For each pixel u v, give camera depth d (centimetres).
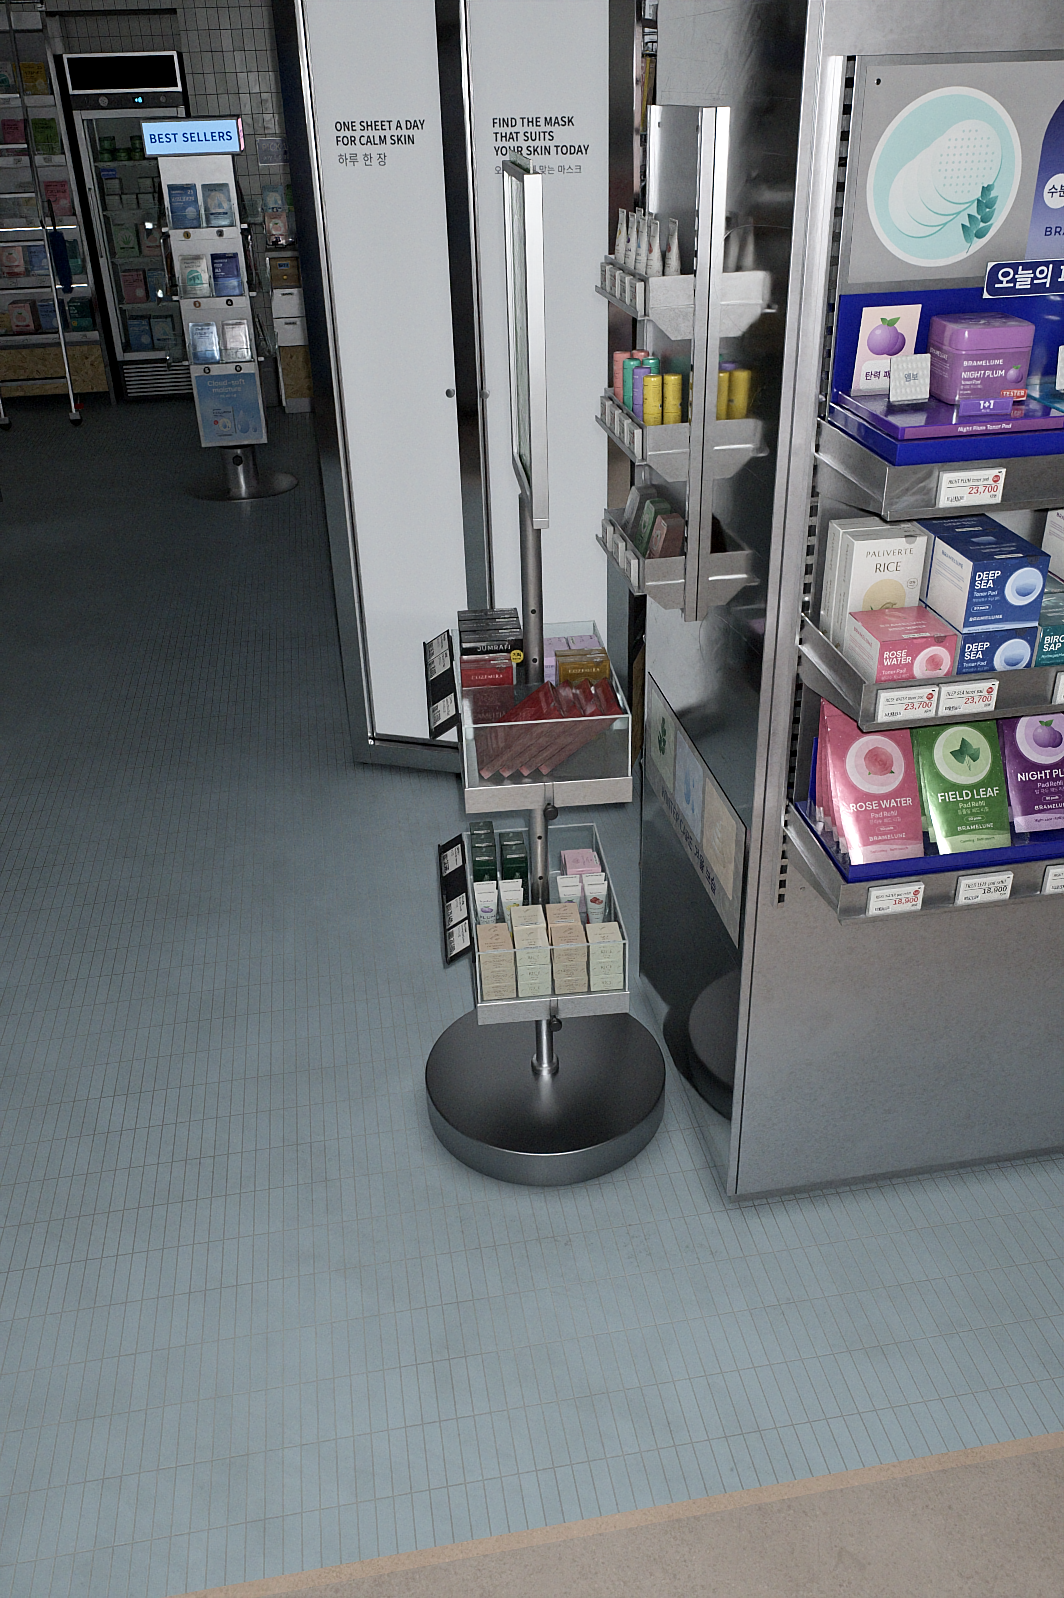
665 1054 252.3
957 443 134.1
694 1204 218.6
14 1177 228.3
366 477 323.6
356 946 286.8
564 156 274.4
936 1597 161.3
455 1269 208.0
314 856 320.9
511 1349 194.6
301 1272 208.3
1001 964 200.8
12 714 399.6
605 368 293.5
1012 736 166.3
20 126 724.4
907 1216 215.0
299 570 511.7
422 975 276.8
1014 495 137.4
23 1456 181.4
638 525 210.2
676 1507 172.4
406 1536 169.9
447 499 320.2
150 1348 196.4
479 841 225.2
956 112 137.9
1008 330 137.2
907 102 136.6
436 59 272.4
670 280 173.3
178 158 538.1
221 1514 173.2
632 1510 172.2
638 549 205.3
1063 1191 218.9
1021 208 144.0
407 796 346.7
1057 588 156.9
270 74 722.5
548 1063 235.7
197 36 708.0
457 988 272.5
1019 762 166.3
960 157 140.2
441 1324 198.8
